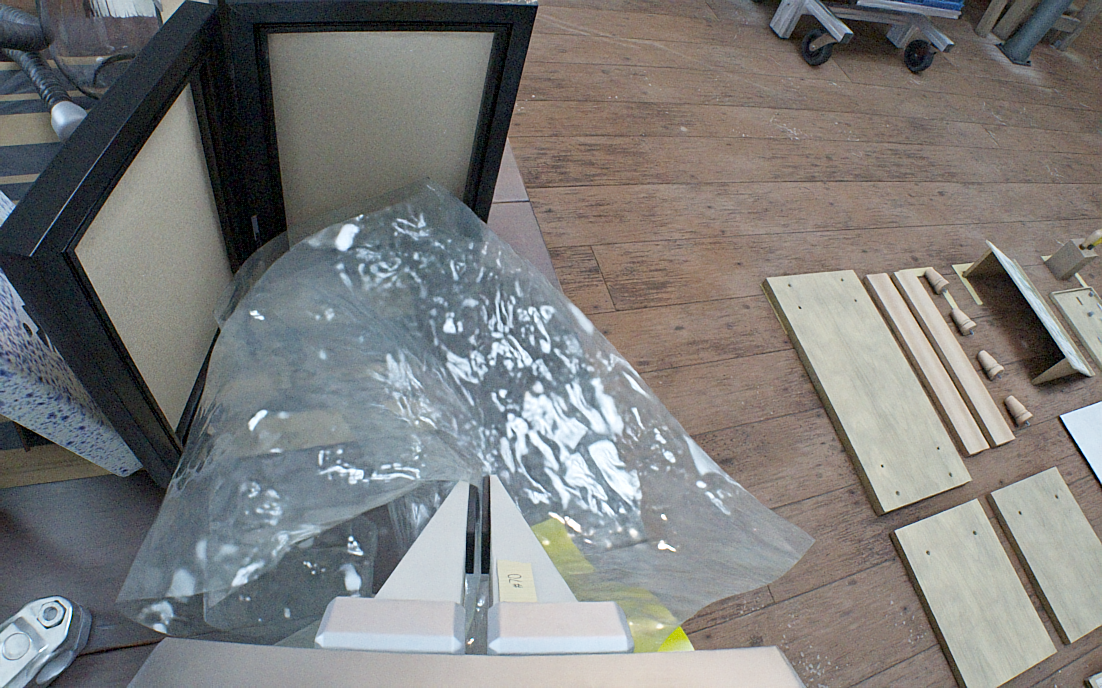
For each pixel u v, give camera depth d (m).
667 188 1.633
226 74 0.249
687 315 1.412
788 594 1.107
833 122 2.028
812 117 2.011
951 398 1.442
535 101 1.709
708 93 1.933
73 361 0.196
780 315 1.469
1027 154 2.315
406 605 0.095
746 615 1.069
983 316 1.674
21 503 0.271
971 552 1.217
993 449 1.411
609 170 1.619
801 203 1.737
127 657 0.250
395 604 0.095
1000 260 1.624
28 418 0.213
